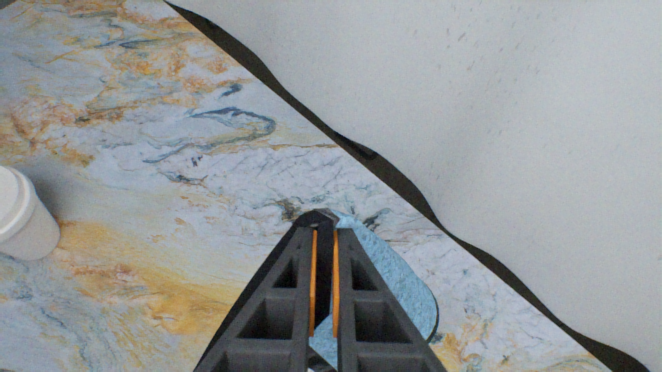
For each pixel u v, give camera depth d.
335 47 0.567
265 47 0.720
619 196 0.420
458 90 0.487
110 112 0.709
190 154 0.684
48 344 0.564
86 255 0.613
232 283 0.605
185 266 0.612
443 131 0.548
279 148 0.694
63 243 0.618
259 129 0.707
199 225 0.637
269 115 0.719
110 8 0.800
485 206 0.552
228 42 1.245
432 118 0.550
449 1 0.420
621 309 0.506
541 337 0.591
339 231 0.129
